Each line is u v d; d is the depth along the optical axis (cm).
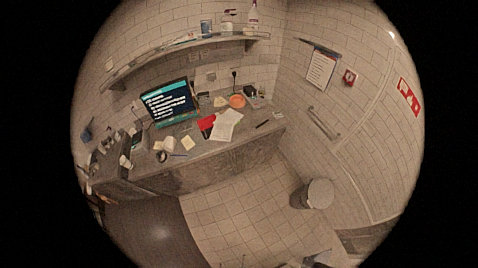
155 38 42.3
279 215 106.3
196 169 76.0
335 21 34.4
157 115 62.5
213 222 97.3
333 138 79.0
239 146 79.4
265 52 95.1
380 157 35.3
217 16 53.1
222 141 72.2
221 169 95.6
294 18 62.2
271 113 91.8
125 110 60.5
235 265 55.0
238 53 85.4
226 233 89.0
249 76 109.4
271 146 109.5
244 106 96.2
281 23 74.0
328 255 42.6
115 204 54.4
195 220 95.2
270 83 129.1
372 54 24.6
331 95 69.9
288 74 105.4
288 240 80.6
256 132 78.3
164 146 57.9
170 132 72.6
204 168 80.3
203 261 52.9
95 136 36.7
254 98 96.6
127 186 53.6
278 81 124.4
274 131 88.2
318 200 72.7
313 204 71.8
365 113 45.7
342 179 73.0
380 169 34.0
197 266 43.4
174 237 69.6
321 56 61.2
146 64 51.8
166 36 46.6
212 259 58.4
